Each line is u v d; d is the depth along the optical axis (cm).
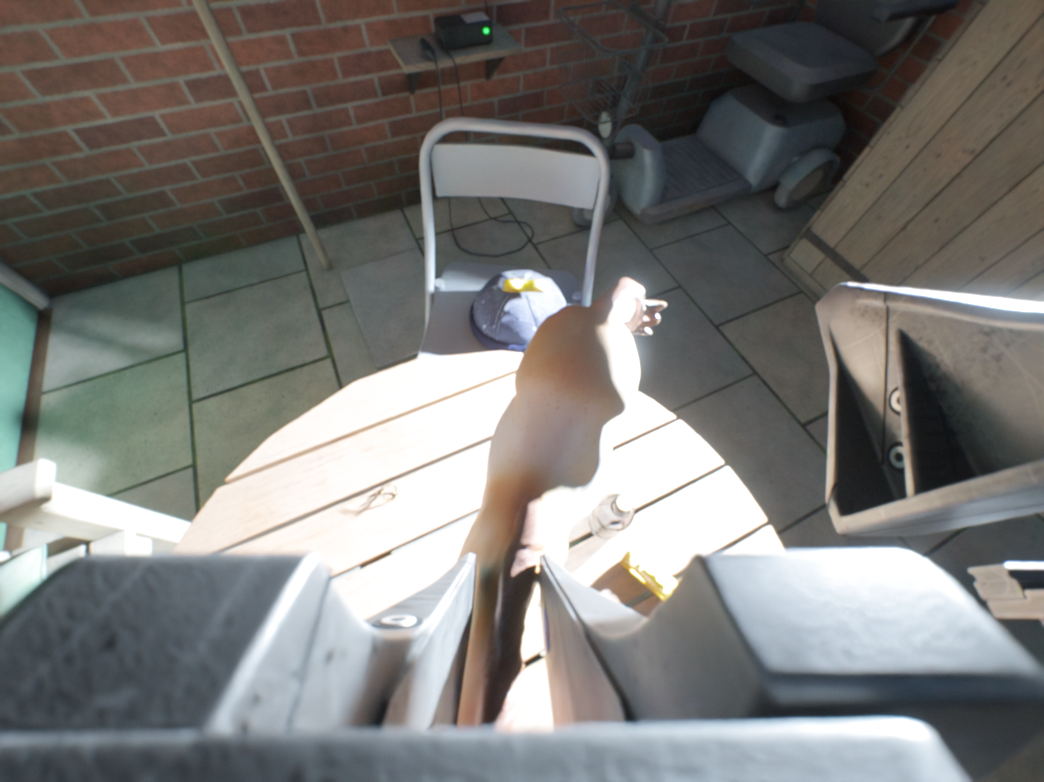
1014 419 8.4
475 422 55.0
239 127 136.4
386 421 55.5
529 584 13.1
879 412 11.6
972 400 9.2
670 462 53.2
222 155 140.6
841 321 13.2
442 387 57.6
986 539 119.9
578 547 47.5
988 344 9.0
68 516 64.0
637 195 166.3
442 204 187.8
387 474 51.0
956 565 115.9
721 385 143.6
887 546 117.8
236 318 150.6
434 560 46.2
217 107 129.9
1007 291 116.1
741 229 186.5
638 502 50.4
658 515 49.7
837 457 11.4
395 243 173.7
